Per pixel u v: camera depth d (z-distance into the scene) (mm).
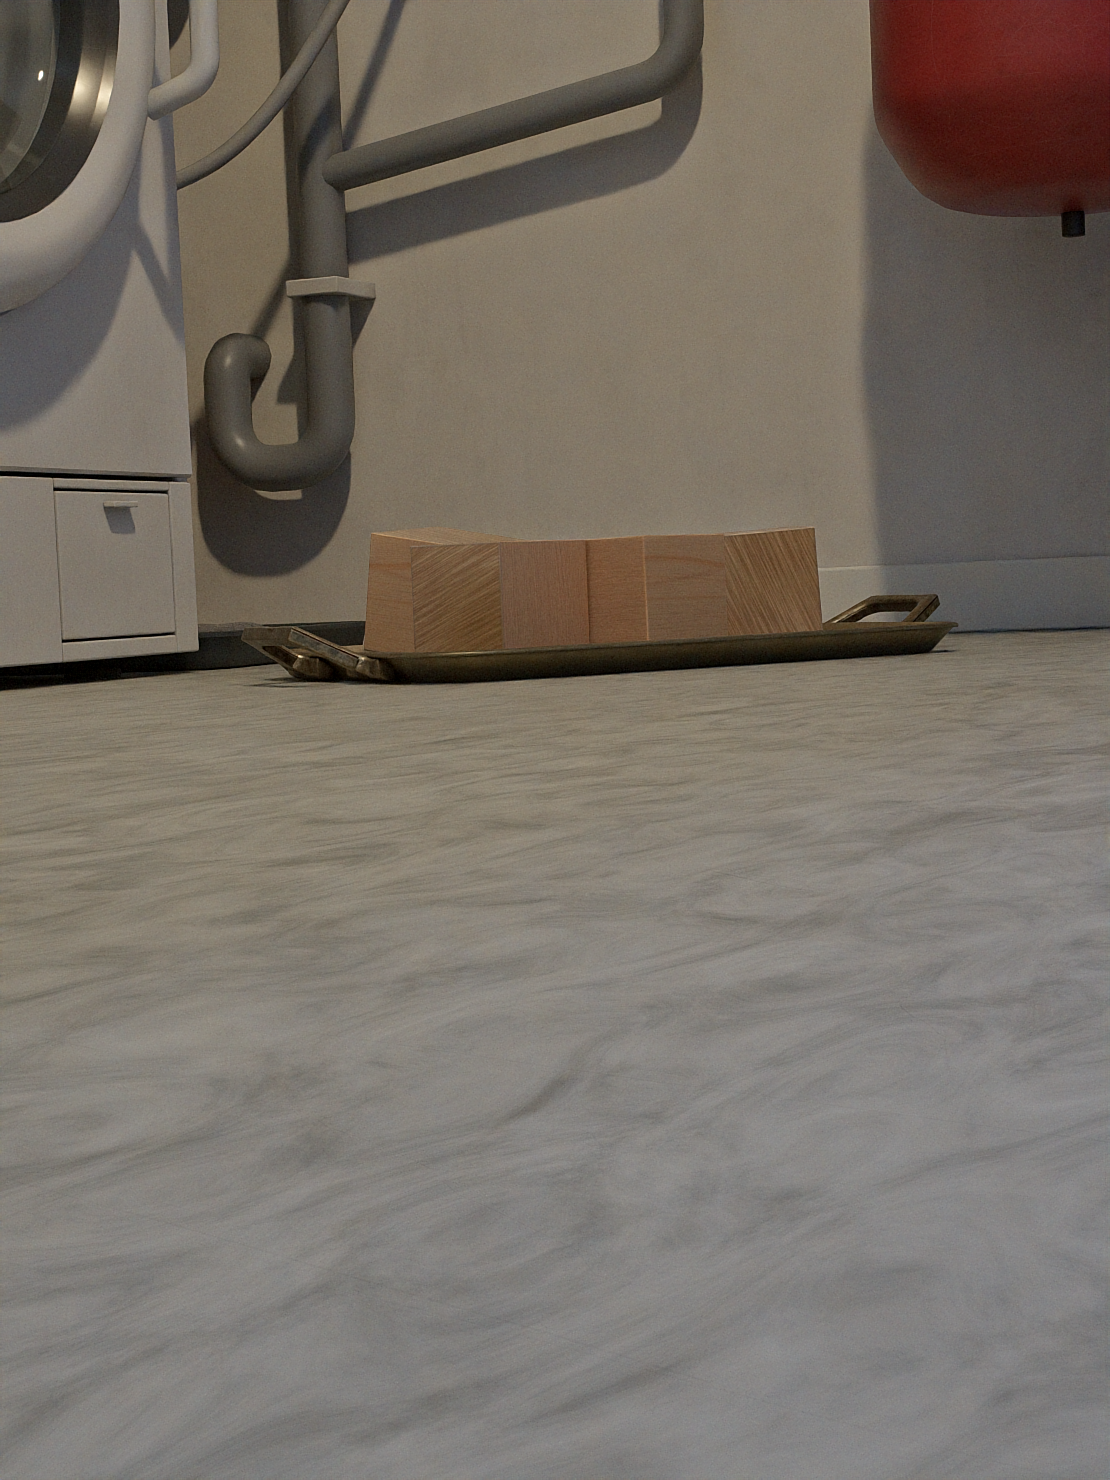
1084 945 363
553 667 1428
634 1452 161
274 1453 164
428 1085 282
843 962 357
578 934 397
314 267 2113
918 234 1976
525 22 2092
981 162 1662
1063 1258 202
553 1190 231
